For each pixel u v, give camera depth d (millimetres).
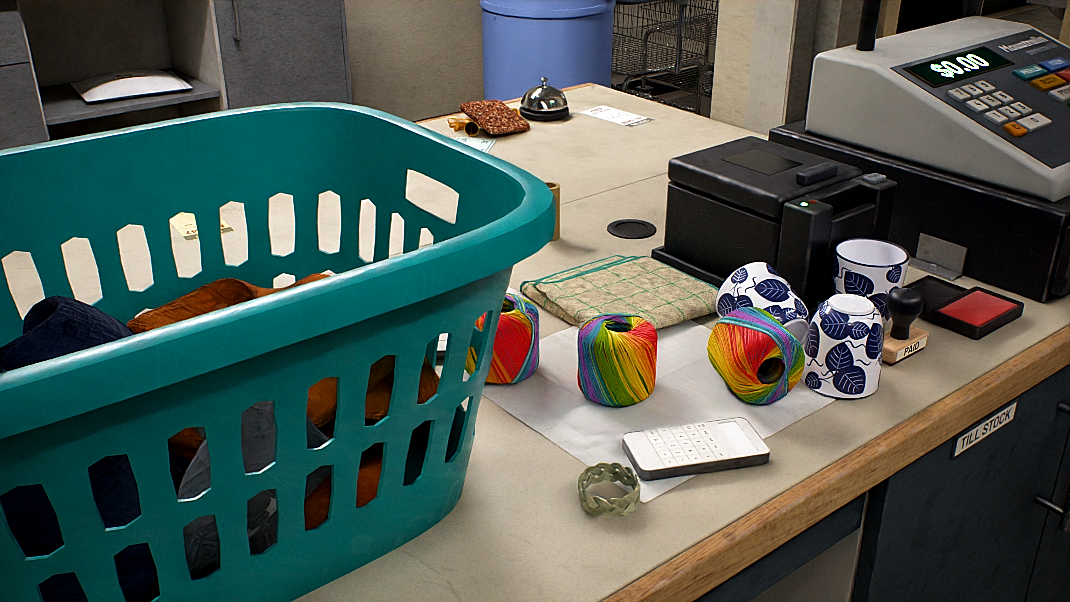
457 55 4478
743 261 1175
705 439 909
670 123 1779
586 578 772
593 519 833
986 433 1094
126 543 624
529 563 786
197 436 735
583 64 3588
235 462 647
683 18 4162
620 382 958
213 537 694
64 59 3482
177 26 3577
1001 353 1075
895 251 1116
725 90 1768
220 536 671
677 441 907
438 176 854
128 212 877
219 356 573
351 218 952
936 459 1043
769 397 973
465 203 830
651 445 902
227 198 926
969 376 1034
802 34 1641
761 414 969
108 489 696
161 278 904
